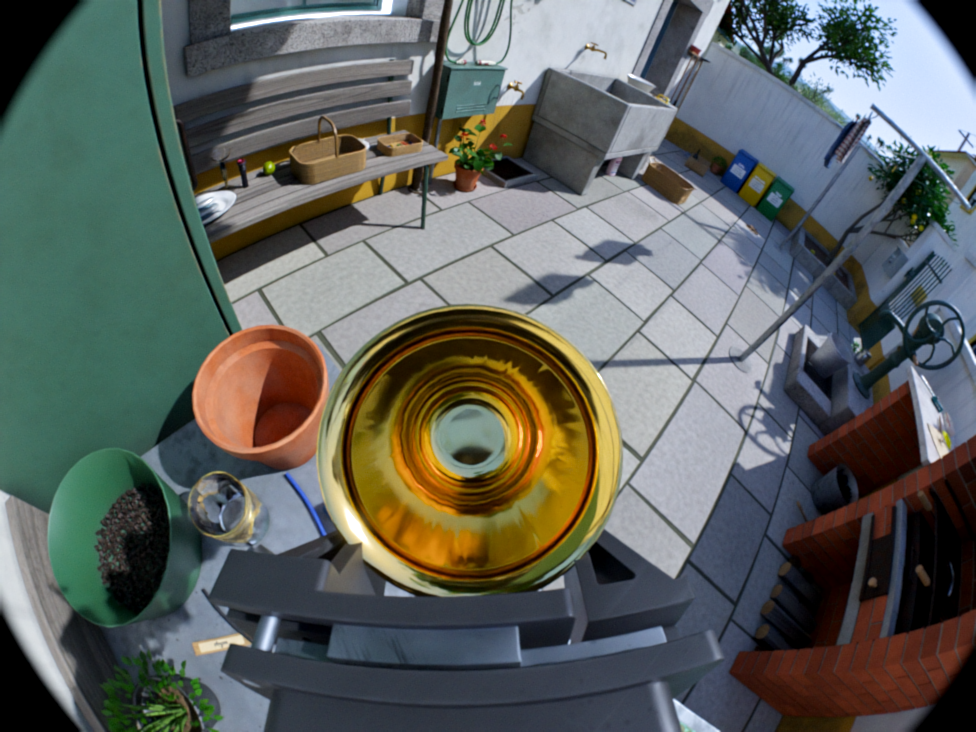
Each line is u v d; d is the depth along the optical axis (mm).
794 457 1794
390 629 64
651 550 1320
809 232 4121
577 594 98
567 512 117
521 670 55
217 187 1291
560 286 2066
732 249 3115
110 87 141
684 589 87
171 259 307
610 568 105
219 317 416
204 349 425
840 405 1871
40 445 239
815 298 3223
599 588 92
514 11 1693
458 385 208
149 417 399
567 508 118
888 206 1063
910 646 421
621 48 2617
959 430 1017
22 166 105
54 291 197
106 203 206
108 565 284
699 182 4061
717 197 3938
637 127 2429
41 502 258
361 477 116
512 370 154
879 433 1394
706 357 2066
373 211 2086
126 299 283
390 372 119
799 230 4026
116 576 288
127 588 283
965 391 1077
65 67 89
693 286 2470
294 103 1294
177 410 441
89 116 141
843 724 594
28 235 144
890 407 1300
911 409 1199
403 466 170
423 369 146
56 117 112
